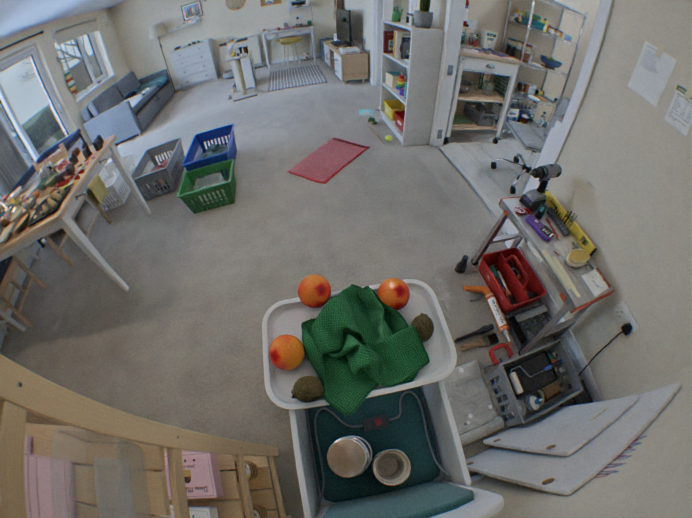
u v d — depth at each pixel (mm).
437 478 567
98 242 1821
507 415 1065
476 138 2498
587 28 1634
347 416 656
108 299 1491
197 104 3480
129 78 3195
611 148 758
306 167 2173
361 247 1673
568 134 960
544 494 446
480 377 1202
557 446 602
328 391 549
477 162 2226
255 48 4131
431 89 1920
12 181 1379
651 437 342
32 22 848
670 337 617
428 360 576
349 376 569
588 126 833
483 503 288
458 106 2486
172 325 1391
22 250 1618
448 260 1607
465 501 317
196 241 1749
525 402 1054
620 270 859
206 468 589
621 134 686
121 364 1241
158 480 341
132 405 1115
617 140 715
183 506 343
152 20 2997
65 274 1636
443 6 1399
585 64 694
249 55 3240
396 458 576
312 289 601
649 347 723
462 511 286
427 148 2336
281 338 556
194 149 2118
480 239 1700
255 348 1323
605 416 599
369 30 2862
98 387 1147
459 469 476
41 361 1187
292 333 635
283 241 1716
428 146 2359
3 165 1215
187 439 450
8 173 1305
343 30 3234
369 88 3324
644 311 748
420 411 656
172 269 1618
